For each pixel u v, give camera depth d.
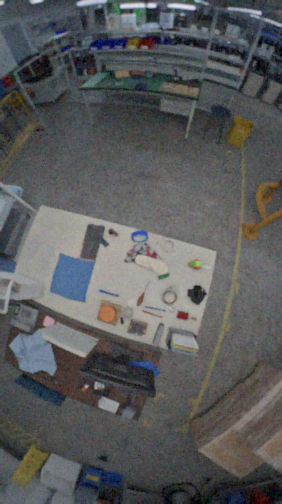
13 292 0.902
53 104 2.810
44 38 3.104
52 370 0.954
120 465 1.211
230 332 1.699
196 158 2.283
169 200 2.099
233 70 1.483
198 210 2.065
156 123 2.493
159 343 1.010
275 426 0.766
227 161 2.282
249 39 5.511
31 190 2.184
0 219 1.045
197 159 2.278
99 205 2.090
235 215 2.051
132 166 2.240
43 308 1.146
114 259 1.148
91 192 2.141
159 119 2.525
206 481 1.048
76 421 1.408
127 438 1.356
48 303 1.072
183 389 1.542
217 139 2.407
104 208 2.079
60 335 0.885
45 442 1.266
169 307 1.069
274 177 2.234
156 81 1.743
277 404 0.954
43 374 0.944
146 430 1.394
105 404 0.899
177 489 1.039
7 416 1.334
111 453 1.275
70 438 1.322
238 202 2.100
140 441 1.343
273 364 1.561
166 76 1.798
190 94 1.624
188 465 1.197
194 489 1.021
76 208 2.086
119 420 1.433
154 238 1.183
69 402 1.481
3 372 1.529
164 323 1.043
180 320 1.046
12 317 0.980
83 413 1.446
